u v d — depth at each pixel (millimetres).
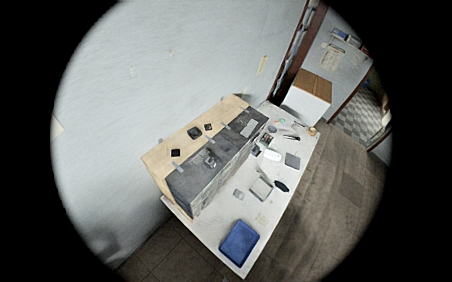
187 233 1539
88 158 435
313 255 1523
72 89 296
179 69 538
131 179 684
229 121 847
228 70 806
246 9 606
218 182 810
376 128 3209
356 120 3227
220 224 980
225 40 636
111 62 340
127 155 577
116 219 762
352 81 2241
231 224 988
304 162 1373
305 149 1470
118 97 413
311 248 1570
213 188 818
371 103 3955
